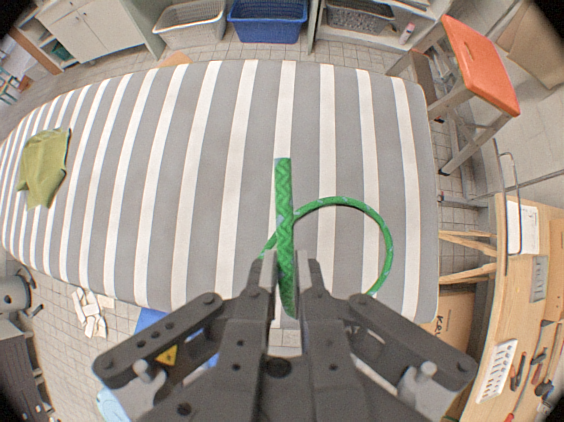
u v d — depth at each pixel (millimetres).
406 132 298
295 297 109
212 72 305
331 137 295
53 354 1025
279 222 118
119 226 277
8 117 1338
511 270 409
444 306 938
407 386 53
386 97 303
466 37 523
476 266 1157
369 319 75
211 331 84
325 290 93
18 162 293
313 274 113
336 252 275
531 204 450
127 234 275
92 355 1052
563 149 494
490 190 1089
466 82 508
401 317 74
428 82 767
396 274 270
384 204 284
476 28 886
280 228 118
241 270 270
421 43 734
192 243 275
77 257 266
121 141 294
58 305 1090
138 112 300
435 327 924
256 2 1198
